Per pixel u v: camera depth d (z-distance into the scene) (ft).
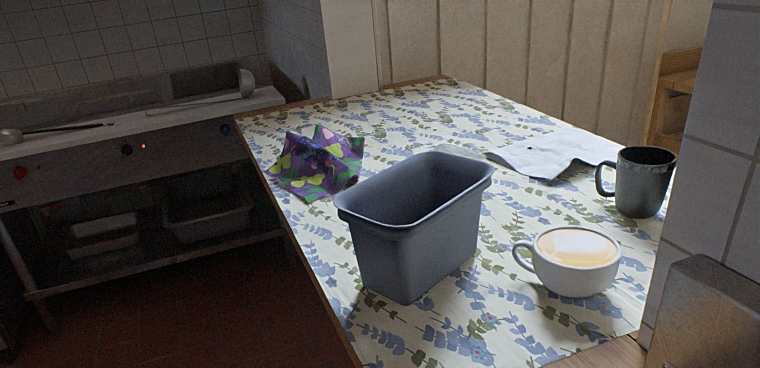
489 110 4.382
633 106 6.978
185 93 7.822
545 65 6.197
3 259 6.662
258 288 7.503
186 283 7.796
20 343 6.917
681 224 1.604
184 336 6.723
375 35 5.005
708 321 1.443
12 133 5.467
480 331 2.049
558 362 1.868
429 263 2.211
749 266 1.424
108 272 6.835
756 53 1.265
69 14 7.078
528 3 5.805
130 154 6.094
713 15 1.341
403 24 5.385
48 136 5.468
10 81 7.194
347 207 2.212
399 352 1.993
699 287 1.443
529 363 1.876
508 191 3.063
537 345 1.950
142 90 6.772
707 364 1.483
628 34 6.403
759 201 1.352
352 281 2.430
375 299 2.295
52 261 7.240
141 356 6.462
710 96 1.406
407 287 2.151
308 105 5.041
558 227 2.269
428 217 2.024
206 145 6.425
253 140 4.306
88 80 7.521
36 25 7.006
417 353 1.979
